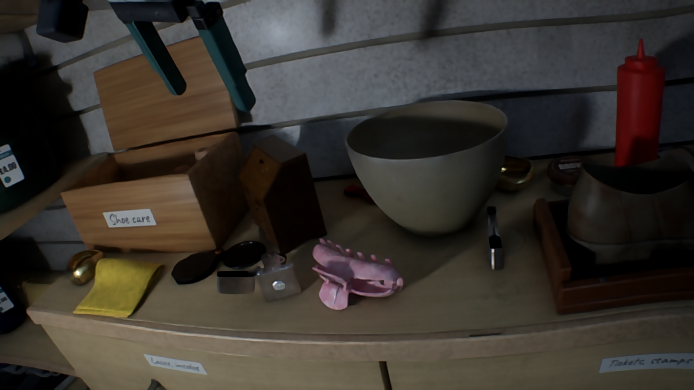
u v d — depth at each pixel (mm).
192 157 655
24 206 568
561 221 420
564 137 567
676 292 290
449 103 525
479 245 444
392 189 416
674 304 291
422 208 419
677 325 284
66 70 686
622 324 295
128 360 480
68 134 756
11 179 552
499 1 503
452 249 449
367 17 551
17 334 749
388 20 547
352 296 416
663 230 309
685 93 491
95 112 715
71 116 748
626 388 334
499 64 542
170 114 645
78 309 466
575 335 309
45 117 750
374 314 386
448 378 365
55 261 974
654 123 390
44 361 658
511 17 509
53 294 519
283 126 666
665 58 478
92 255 583
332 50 594
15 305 774
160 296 476
